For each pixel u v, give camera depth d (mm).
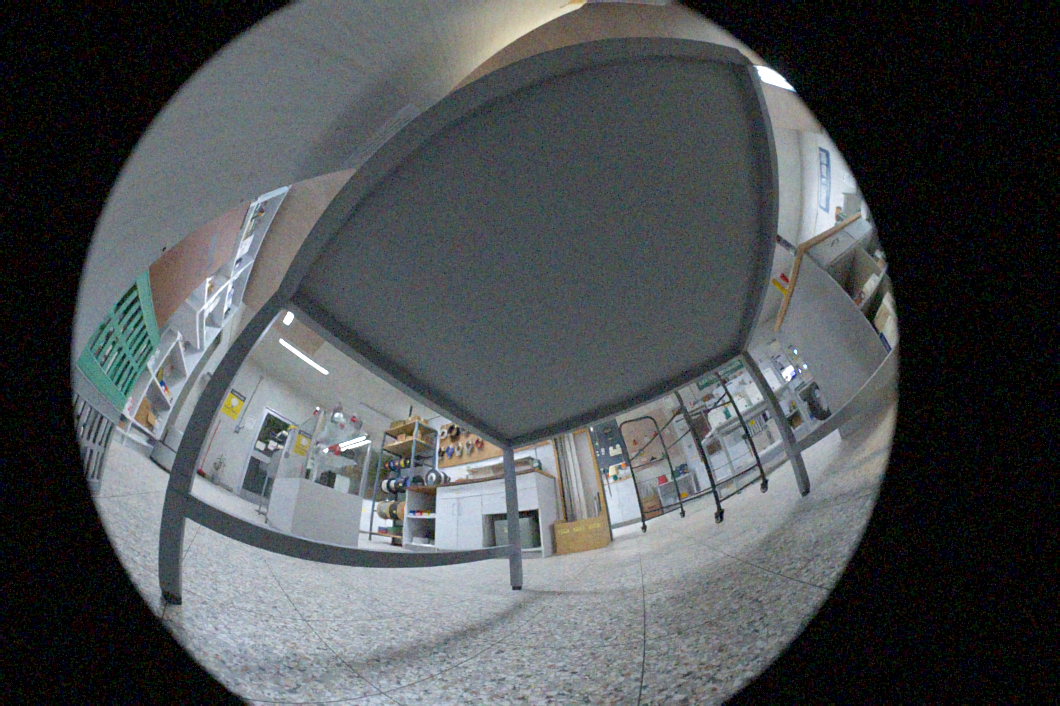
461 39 111
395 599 490
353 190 278
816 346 342
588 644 191
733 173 194
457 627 334
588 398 869
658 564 536
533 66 134
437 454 3627
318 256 386
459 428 3617
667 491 3211
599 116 208
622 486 3449
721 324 556
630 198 323
